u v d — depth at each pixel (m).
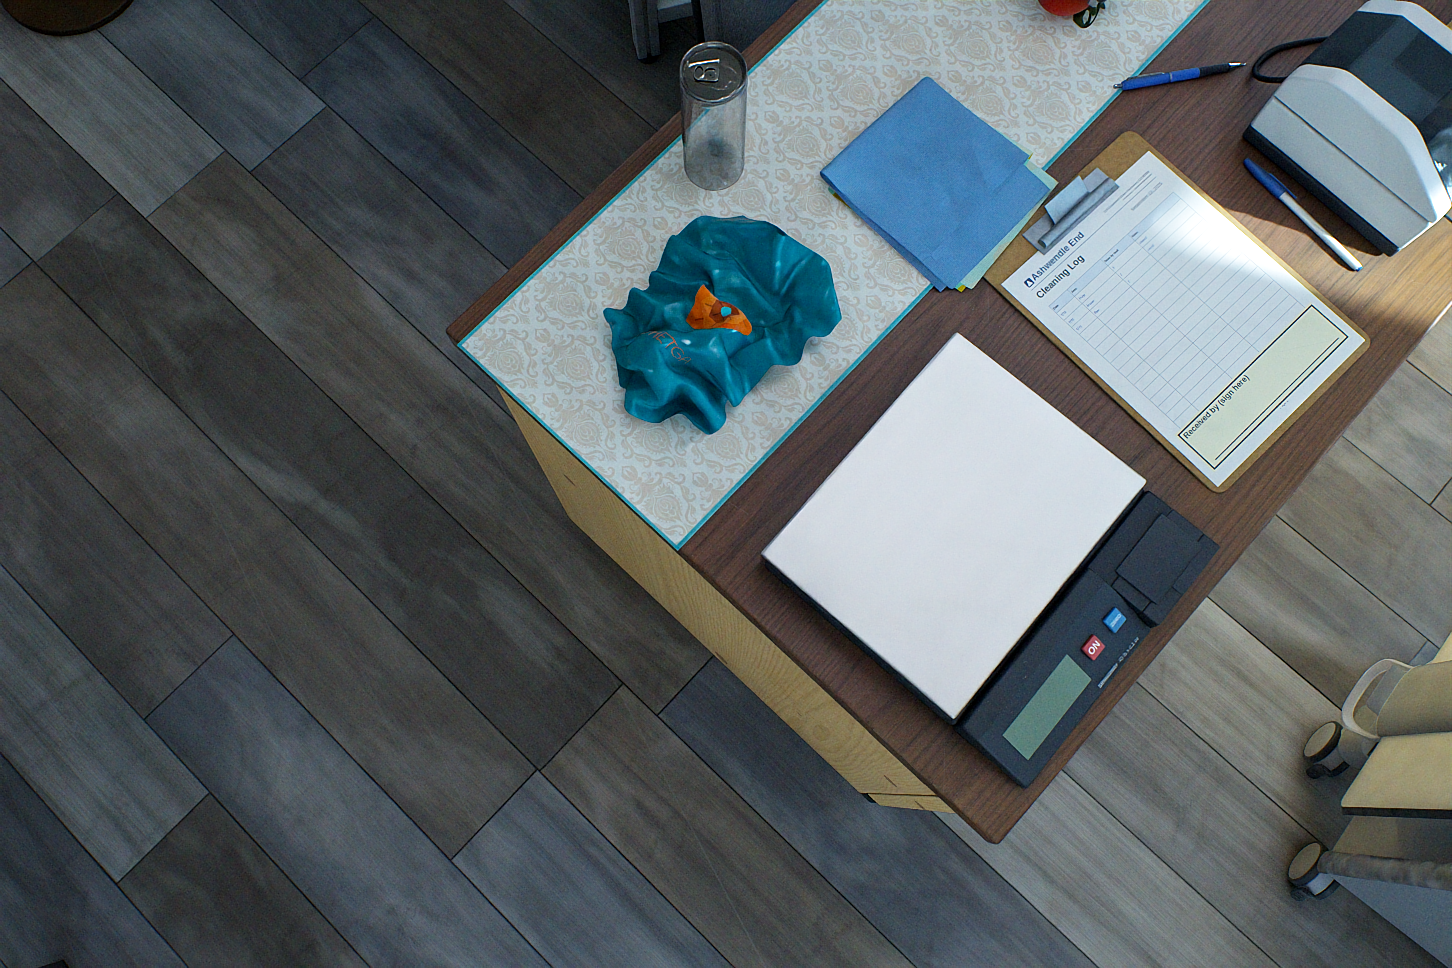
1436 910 1.433
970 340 1.119
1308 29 1.207
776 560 1.016
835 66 1.195
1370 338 1.119
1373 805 1.386
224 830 1.722
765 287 1.126
